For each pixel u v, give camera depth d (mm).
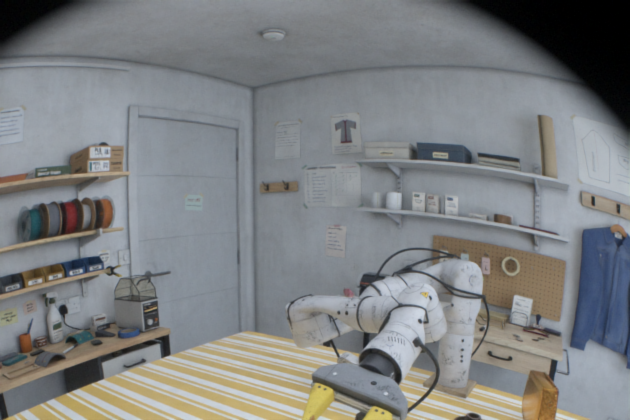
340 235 2511
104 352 1748
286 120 2367
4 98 1195
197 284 2653
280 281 2935
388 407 551
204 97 2123
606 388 1757
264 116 2446
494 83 1454
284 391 1048
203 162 2342
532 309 1912
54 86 1370
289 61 1837
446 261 963
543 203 1640
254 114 2483
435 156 1753
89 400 1017
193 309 2691
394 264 2369
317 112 2213
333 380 594
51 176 1473
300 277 2820
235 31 1384
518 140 1558
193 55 1670
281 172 2573
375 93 1927
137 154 1961
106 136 1759
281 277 2916
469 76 1522
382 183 2193
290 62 1853
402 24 1162
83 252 1931
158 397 1024
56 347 1818
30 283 1589
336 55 1694
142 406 978
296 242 2731
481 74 1469
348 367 607
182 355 1323
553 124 1366
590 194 1413
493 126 1609
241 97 2346
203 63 1818
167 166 2150
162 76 1823
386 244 2348
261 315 3154
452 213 1882
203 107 2154
